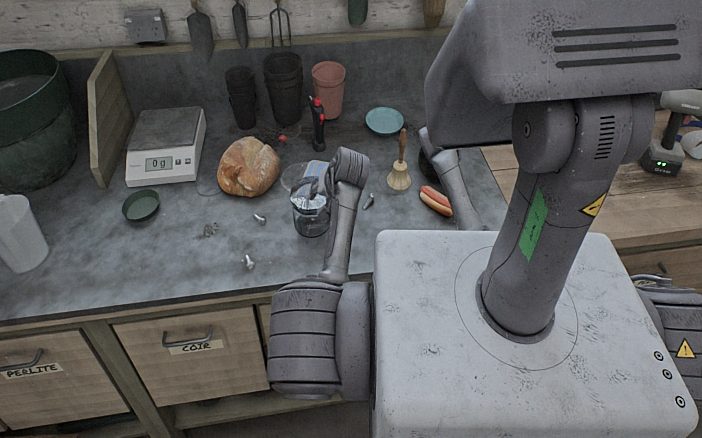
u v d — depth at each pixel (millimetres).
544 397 351
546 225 313
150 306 1038
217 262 1105
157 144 1301
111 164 1319
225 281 1066
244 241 1153
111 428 1521
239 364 1292
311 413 1758
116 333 1142
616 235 1184
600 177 285
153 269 1087
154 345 1175
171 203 1246
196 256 1117
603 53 254
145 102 1496
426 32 1508
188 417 1549
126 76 1433
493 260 385
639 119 274
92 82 1249
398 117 1524
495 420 344
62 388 1224
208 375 1301
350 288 469
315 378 428
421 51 1546
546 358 373
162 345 1181
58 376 1189
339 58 1513
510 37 248
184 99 1512
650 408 347
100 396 1276
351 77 1563
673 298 457
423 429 348
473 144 380
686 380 439
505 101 245
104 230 1173
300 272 1087
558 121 267
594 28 255
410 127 1512
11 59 1304
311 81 1547
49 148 1215
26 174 1206
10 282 1056
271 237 1164
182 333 1164
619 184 1325
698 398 436
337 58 1512
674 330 447
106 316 1036
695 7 263
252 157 1246
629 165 1388
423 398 349
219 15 1394
